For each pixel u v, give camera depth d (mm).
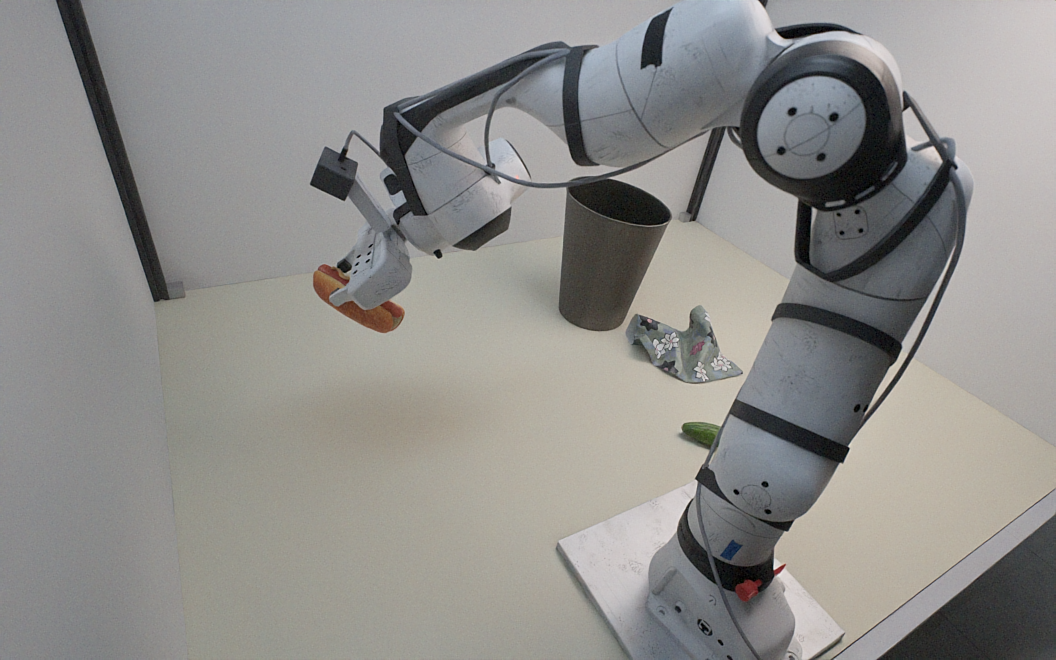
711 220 1890
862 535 950
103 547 452
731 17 436
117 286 807
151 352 988
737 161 1752
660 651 737
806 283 505
